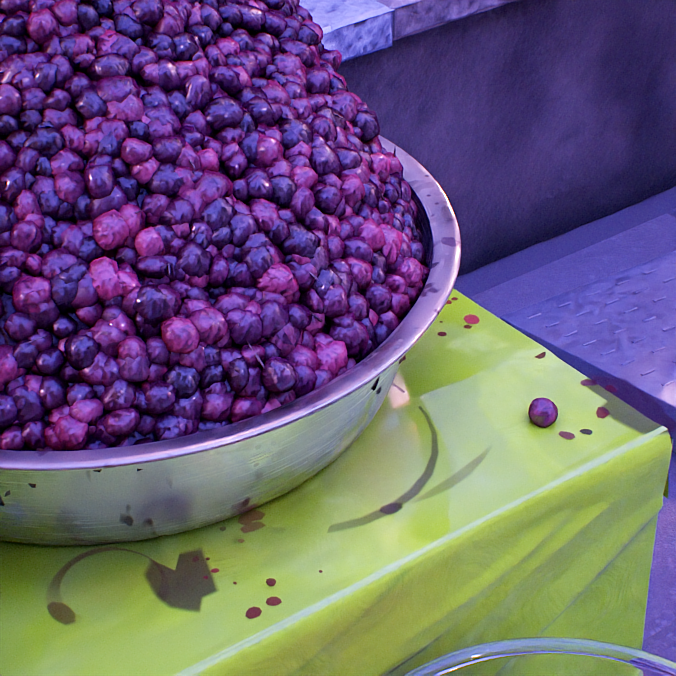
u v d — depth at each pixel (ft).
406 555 2.705
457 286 9.288
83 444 2.527
